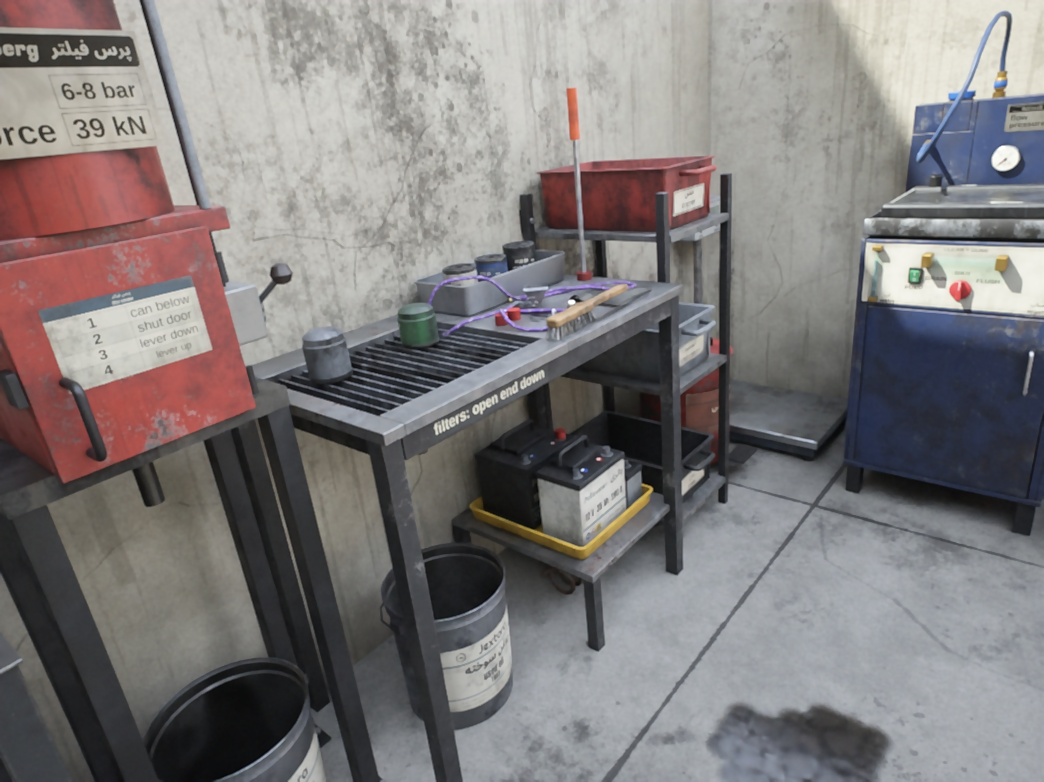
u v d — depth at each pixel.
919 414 1.949
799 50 2.305
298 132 1.339
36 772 0.643
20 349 0.760
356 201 1.464
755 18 2.356
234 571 1.392
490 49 1.684
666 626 1.701
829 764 1.322
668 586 1.838
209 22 1.184
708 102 2.553
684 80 2.402
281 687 1.315
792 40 2.308
